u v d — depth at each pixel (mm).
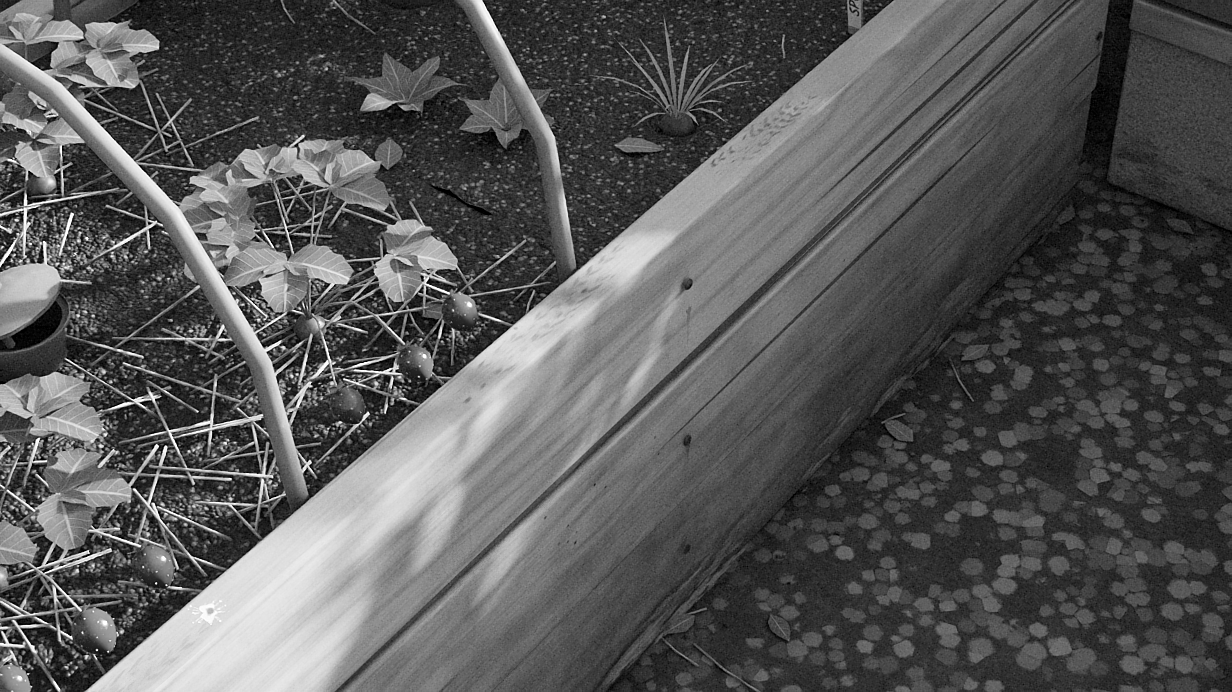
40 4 2339
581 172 2181
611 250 2019
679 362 2150
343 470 1818
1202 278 2817
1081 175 2980
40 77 1688
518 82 1913
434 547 1904
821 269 2333
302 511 1782
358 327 2012
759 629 2398
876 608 2417
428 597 1931
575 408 2012
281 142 2222
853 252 2384
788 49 2328
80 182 2181
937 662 2359
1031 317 2768
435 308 2024
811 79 2212
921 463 2581
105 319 2030
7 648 1740
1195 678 2337
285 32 2371
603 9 2393
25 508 1847
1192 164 2856
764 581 2449
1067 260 2848
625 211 2138
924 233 2530
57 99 1682
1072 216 2910
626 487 2161
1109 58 3179
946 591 2433
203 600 1713
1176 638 2378
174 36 2368
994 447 2598
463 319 1965
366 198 1925
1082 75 2748
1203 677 2337
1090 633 2385
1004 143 2623
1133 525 2501
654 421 2152
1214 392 2661
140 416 1937
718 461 2316
